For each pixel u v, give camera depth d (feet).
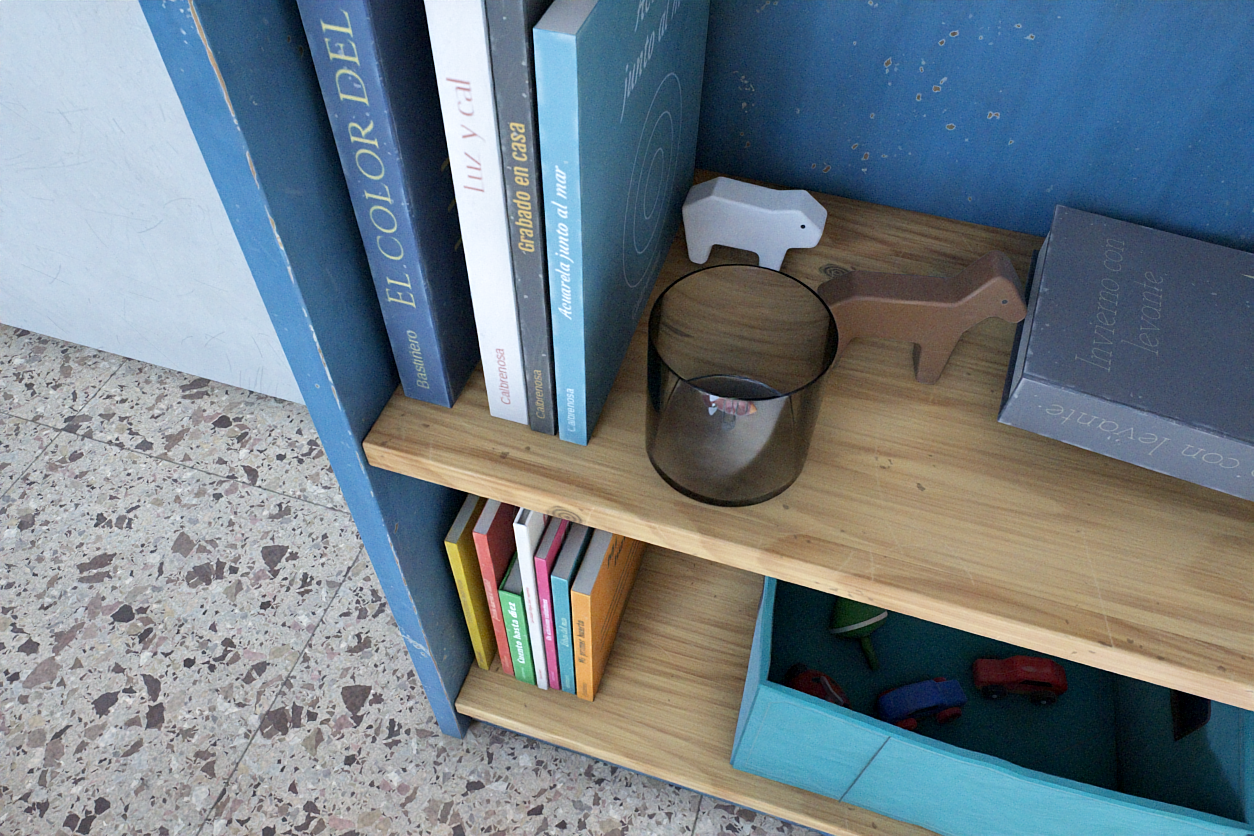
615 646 2.526
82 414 3.360
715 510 1.418
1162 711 2.188
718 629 2.565
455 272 1.409
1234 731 1.888
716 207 1.667
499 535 1.974
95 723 2.627
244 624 2.833
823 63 1.728
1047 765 2.324
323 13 1.009
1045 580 1.348
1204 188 1.686
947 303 1.445
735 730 2.381
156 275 3.052
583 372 1.349
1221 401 1.303
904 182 1.868
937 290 1.463
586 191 1.114
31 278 3.317
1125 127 1.645
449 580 2.125
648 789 2.534
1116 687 2.448
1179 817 1.729
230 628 2.823
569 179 1.077
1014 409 1.381
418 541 1.865
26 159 2.787
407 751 2.590
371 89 1.070
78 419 3.345
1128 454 1.354
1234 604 1.328
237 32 0.967
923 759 1.882
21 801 2.486
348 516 3.094
